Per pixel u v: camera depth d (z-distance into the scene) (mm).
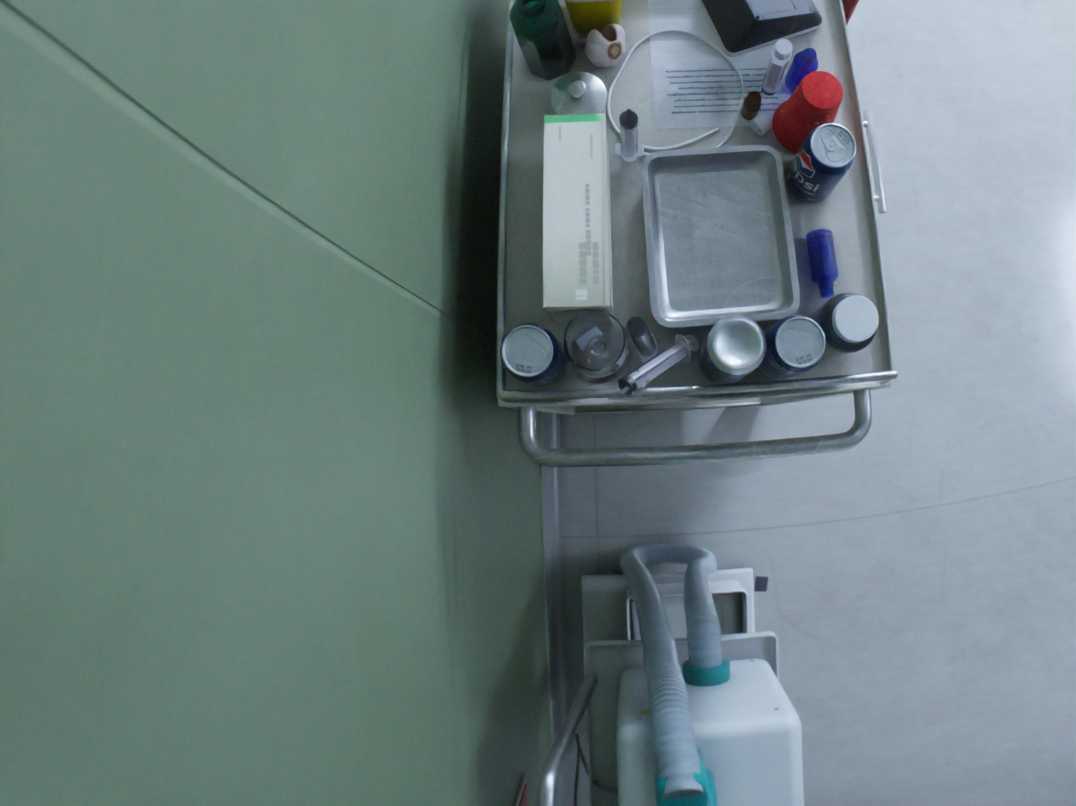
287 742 315
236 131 355
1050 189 1874
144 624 227
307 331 433
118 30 248
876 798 1314
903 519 1571
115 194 247
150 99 274
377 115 593
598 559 1549
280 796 303
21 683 178
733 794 656
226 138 344
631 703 769
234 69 352
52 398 199
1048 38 2053
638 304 829
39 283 199
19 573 179
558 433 1658
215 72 332
